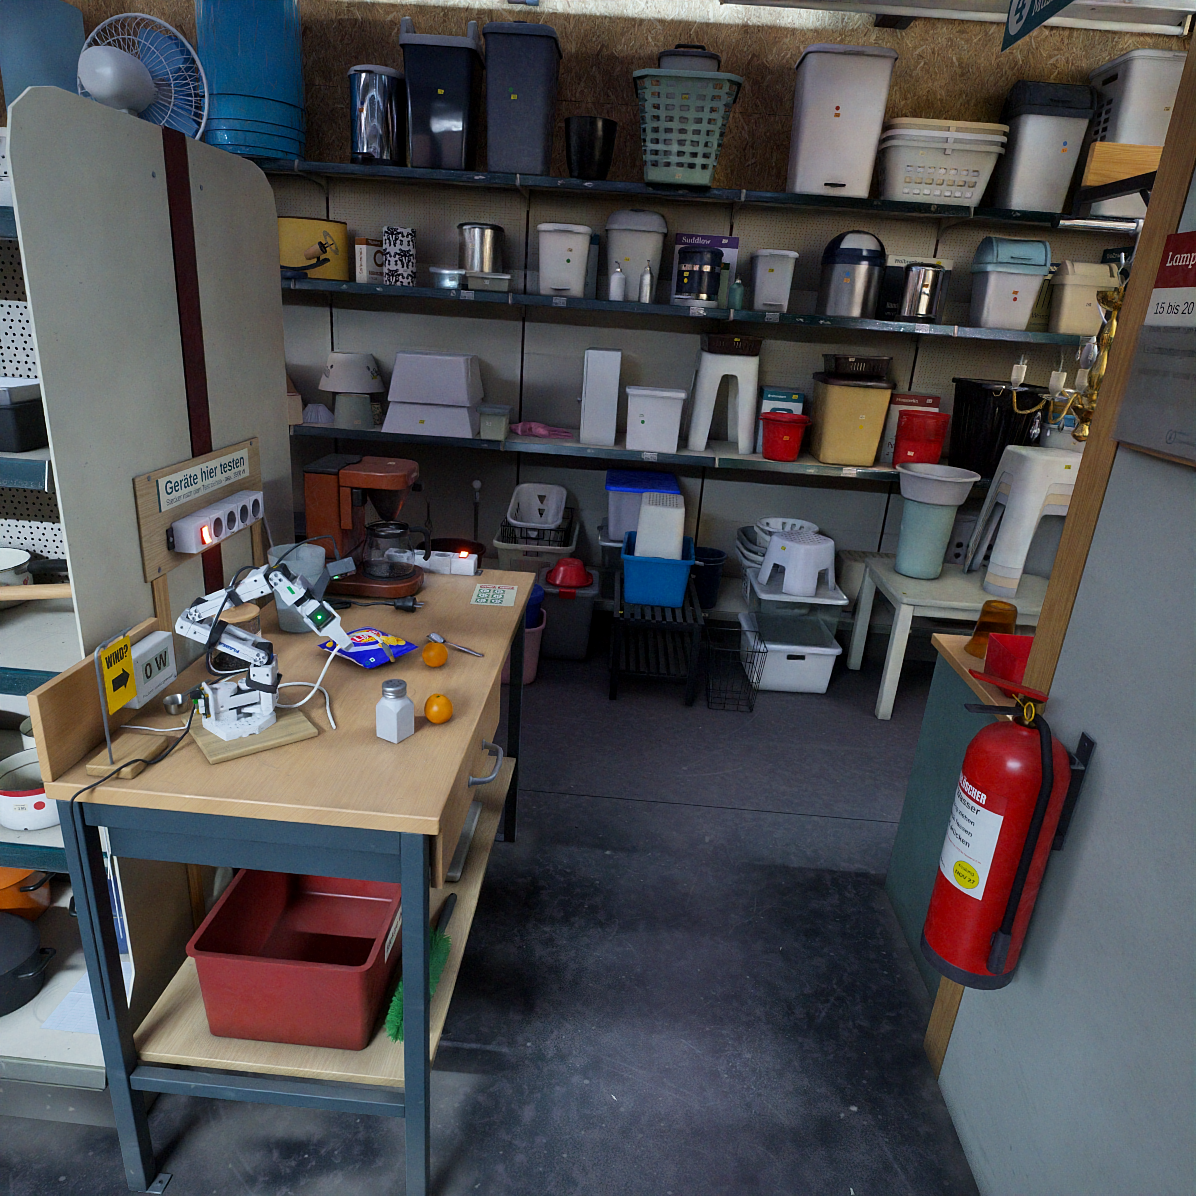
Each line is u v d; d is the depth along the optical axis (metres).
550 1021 1.878
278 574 1.247
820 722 3.382
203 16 3.416
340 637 1.304
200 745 1.277
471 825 2.030
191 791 1.174
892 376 4.159
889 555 4.170
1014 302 3.675
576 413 4.305
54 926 1.796
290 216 3.730
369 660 1.566
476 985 1.962
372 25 3.840
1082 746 1.346
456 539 3.854
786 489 4.379
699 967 2.065
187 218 1.486
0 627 1.473
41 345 1.147
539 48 3.438
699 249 3.601
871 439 3.748
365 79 3.514
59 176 1.153
